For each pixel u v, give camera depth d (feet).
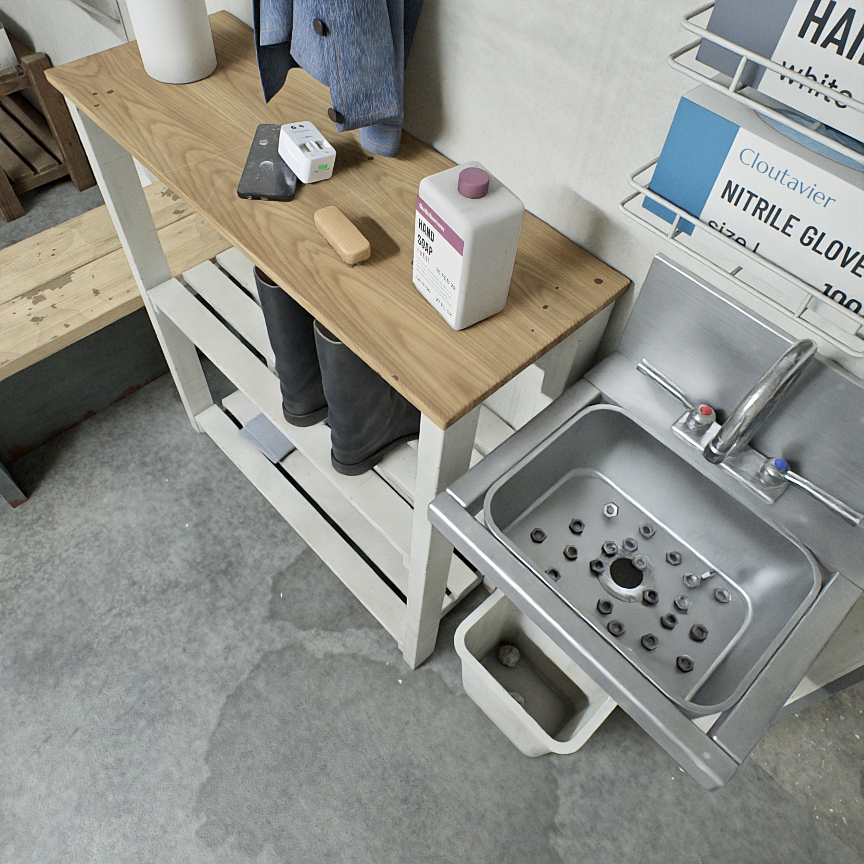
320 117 3.473
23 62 6.806
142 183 6.936
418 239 2.580
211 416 5.940
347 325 2.681
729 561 2.960
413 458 4.076
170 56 3.452
